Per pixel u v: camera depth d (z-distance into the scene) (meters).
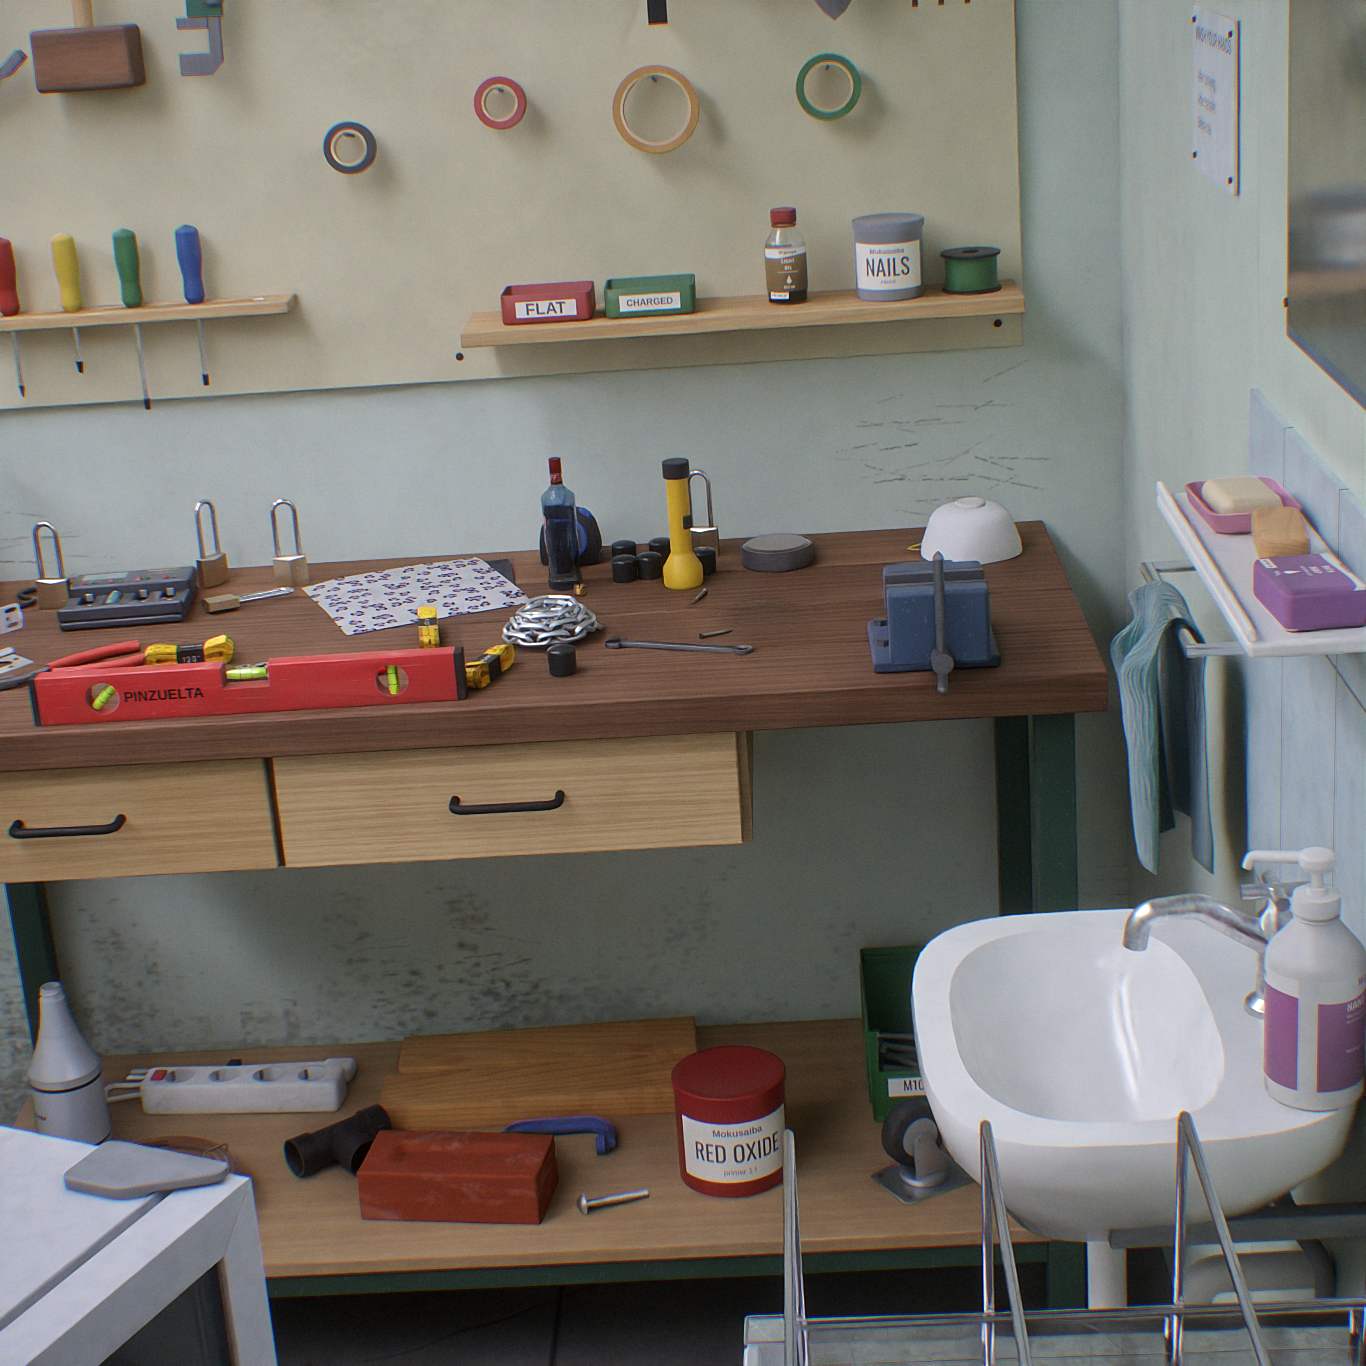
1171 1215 1.844
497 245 2.958
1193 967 2.037
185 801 2.602
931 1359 1.202
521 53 2.885
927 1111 2.834
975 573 2.505
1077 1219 1.848
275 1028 3.322
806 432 3.043
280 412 3.049
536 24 2.874
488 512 3.084
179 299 2.987
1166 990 2.071
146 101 2.912
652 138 2.914
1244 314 2.194
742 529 3.084
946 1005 2.002
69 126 2.924
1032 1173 1.794
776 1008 3.296
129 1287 1.587
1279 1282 2.022
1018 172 2.918
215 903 3.265
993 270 2.876
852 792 3.194
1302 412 1.971
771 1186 2.874
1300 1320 1.185
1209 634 2.478
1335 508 1.839
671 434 3.047
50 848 2.623
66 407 3.053
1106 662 3.130
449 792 2.592
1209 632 2.477
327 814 2.603
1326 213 1.779
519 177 2.932
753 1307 3.031
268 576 3.057
